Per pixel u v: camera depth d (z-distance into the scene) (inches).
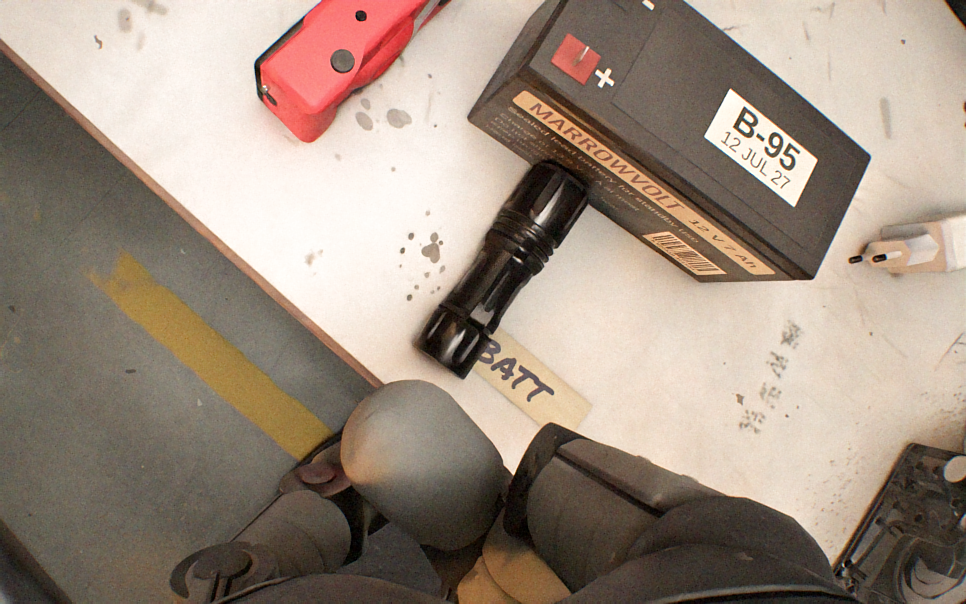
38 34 13.00
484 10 14.90
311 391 45.17
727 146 11.98
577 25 11.41
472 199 14.87
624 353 15.62
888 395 17.22
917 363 17.42
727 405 16.19
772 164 12.17
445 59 14.73
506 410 15.06
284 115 13.25
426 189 14.66
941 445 17.64
